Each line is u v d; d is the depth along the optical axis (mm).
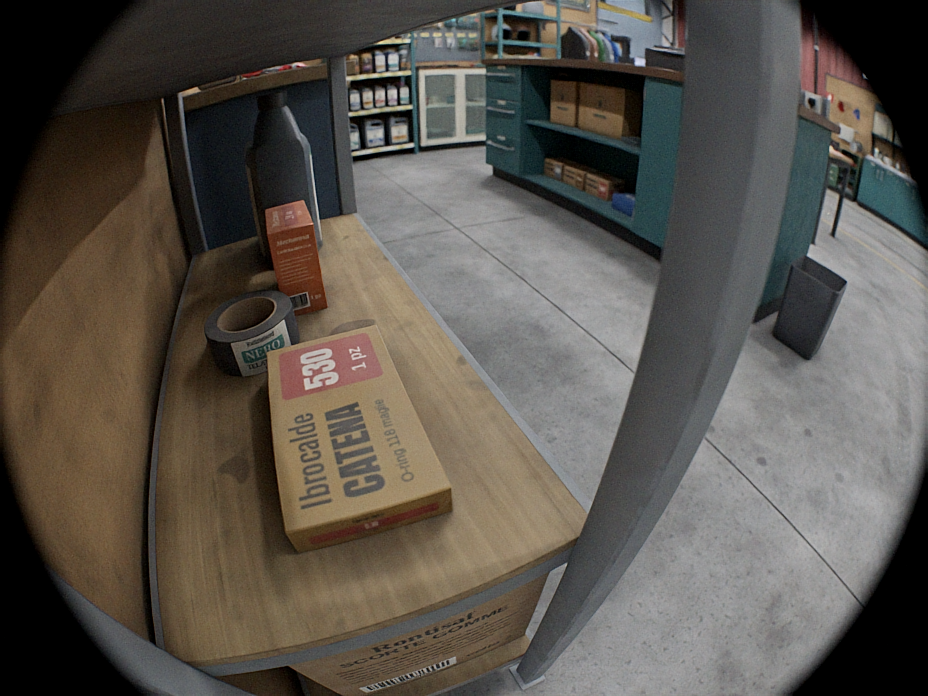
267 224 524
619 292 1734
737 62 100
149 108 518
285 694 420
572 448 1079
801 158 1122
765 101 99
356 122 3972
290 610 250
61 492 179
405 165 3633
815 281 1198
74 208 268
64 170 239
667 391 186
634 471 222
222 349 442
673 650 610
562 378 1304
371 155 4128
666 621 669
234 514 314
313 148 905
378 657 376
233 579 263
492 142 3000
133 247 449
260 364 464
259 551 288
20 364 163
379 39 470
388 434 354
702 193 139
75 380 246
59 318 232
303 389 398
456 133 4093
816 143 1135
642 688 554
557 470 363
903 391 1111
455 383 457
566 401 1222
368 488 309
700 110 124
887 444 915
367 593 269
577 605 327
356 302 596
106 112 330
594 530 275
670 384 183
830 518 769
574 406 1205
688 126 133
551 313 1602
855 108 3990
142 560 264
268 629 234
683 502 911
